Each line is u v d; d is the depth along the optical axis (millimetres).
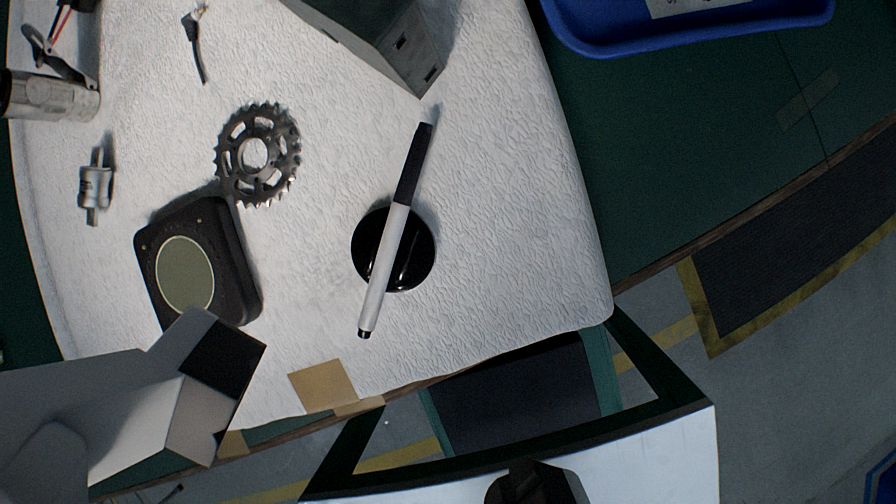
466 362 256
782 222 913
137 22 244
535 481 73
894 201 834
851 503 1020
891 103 210
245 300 250
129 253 278
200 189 260
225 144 246
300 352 271
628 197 259
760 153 241
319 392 274
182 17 231
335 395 272
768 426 1016
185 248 247
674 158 251
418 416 1137
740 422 1026
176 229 246
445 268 249
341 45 232
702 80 238
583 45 219
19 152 271
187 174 259
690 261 967
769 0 215
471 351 255
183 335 51
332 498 379
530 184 234
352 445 497
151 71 249
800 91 227
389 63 157
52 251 295
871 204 853
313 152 246
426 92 232
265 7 232
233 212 260
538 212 236
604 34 239
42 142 275
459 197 240
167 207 266
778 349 975
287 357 273
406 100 234
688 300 989
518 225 239
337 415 314
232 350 55
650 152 252
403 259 234
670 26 232
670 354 1019
